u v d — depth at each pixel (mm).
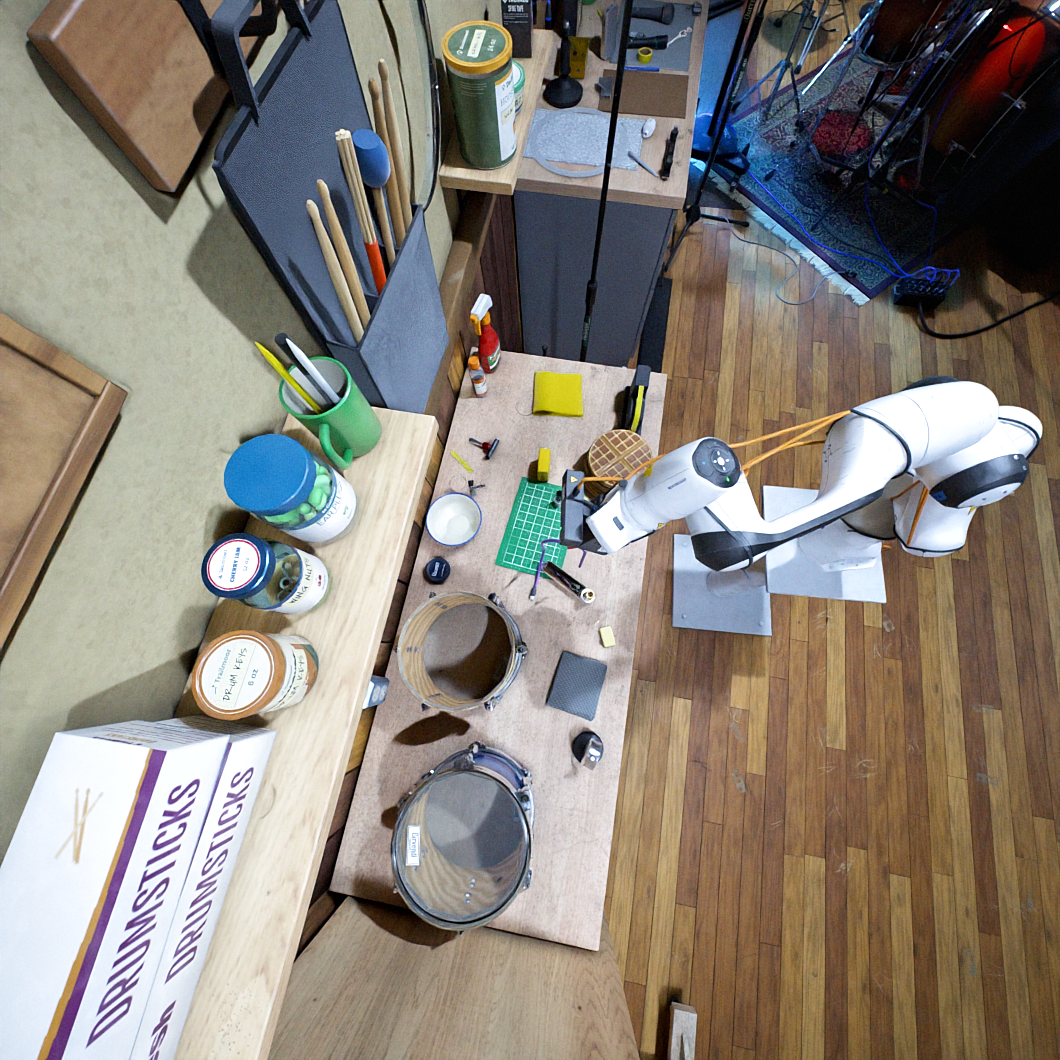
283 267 414
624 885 1592
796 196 2453
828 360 2179
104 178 312
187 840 346
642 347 2206
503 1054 620
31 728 325
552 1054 634
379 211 480
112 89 289
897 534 886
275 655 386
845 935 1542
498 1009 695
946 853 1604
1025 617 1828
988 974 1506
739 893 1580
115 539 362
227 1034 376
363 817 934
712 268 2345
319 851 423
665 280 2317
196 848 356
